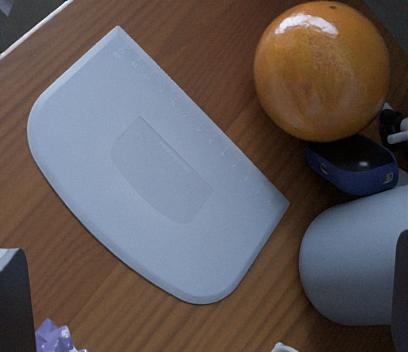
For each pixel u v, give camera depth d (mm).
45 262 251
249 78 336
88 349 250
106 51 290
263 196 317
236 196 308
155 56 306
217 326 286
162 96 300
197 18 327
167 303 275
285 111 291
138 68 297
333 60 270
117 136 281
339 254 278
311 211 335
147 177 285
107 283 263
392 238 247
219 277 291
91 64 284
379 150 300
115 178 275
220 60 328
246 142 323
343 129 291
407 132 301
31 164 258
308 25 276
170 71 309
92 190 268
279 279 312
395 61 414
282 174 330
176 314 276
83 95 277
